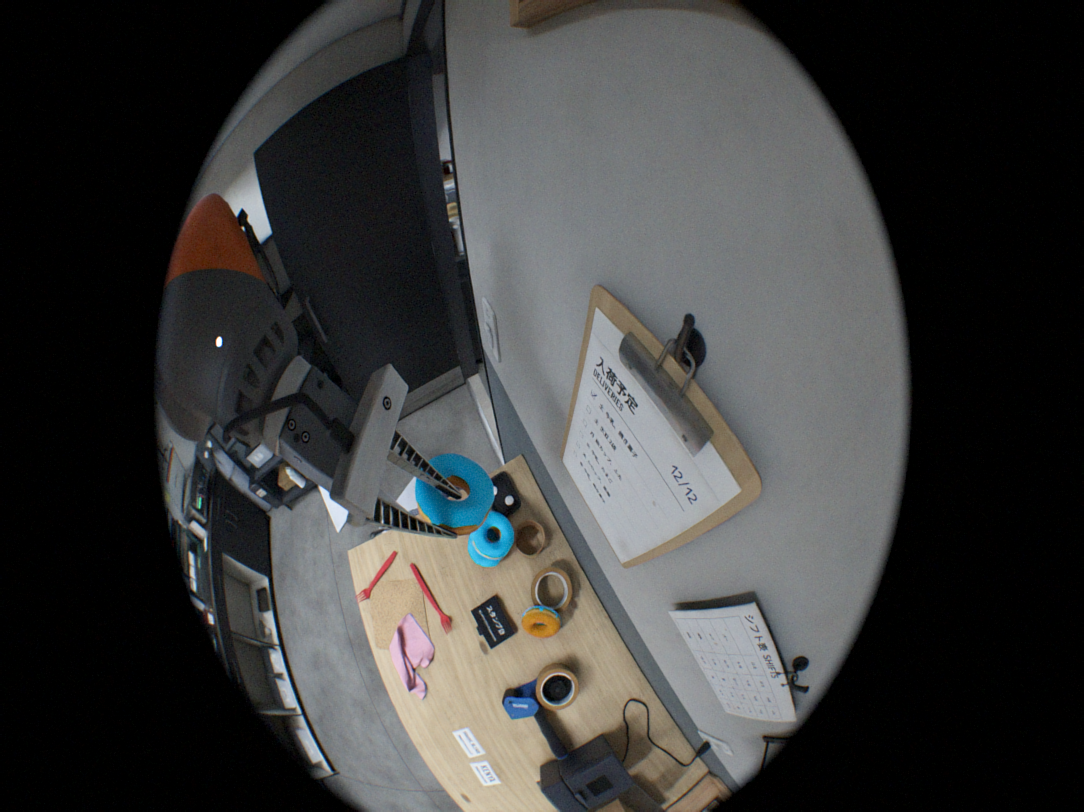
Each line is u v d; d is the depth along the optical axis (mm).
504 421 858
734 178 59
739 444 97
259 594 682
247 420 64
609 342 177
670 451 149
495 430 1808
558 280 236
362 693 688
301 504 1364
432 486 246
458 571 560
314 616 896
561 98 120
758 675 63
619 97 86
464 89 227
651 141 88
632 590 314
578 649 449
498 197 284
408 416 1874
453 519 229
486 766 239
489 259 409
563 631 478
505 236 312
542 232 227
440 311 1504
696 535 140
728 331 96
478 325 699
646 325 154
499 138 217
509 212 273
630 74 69
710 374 116
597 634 467
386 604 482
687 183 84
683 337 102
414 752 514
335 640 856
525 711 325
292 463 122
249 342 71
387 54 422
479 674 411
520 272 311
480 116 229
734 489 102
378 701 693
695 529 140
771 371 77
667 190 96
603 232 156
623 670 402
